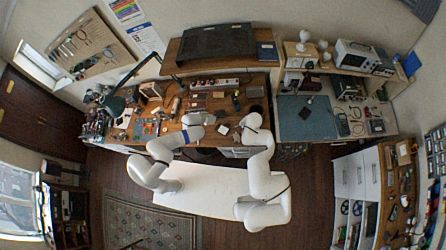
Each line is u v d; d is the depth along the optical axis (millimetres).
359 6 504
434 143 374
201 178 1143
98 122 1312
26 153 985
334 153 1619
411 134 701
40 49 644
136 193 1819
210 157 1848
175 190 1049
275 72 1007
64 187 1495
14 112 715
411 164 624
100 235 1639
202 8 725
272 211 482
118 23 738
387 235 498
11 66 527
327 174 1557
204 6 712
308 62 752
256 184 501
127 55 1017
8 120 605
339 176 1338
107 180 1942
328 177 1543
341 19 646
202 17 787
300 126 1070
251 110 1085
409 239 373
